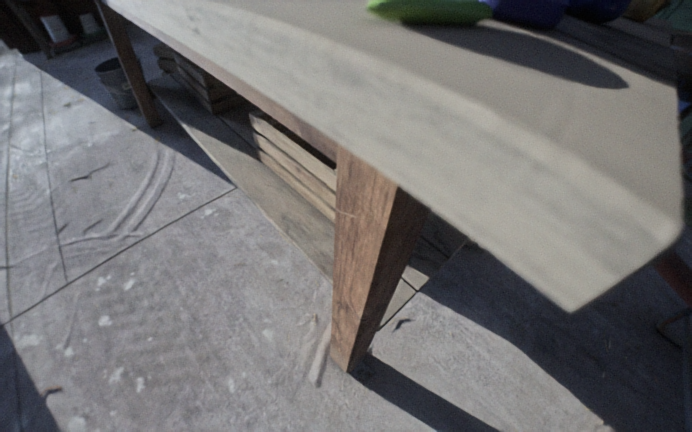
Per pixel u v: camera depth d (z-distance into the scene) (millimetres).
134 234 953
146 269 870
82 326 728
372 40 92
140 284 834
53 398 596
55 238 915
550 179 59
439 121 74
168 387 659
